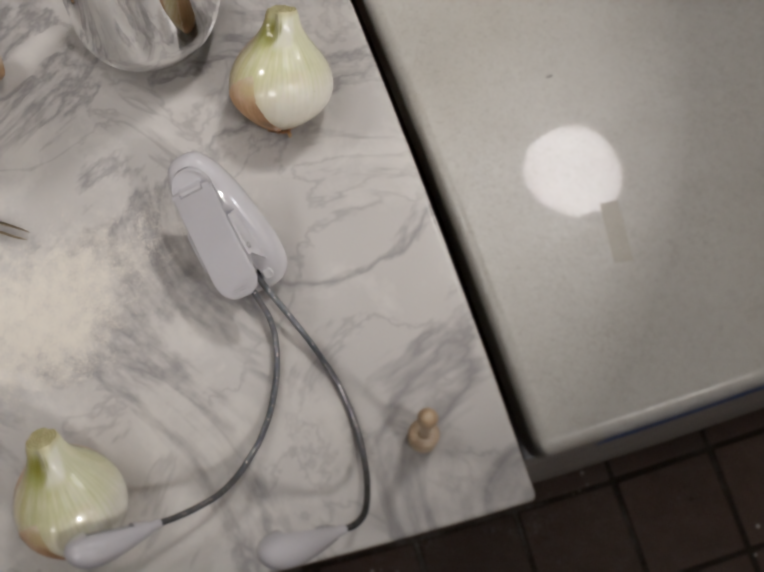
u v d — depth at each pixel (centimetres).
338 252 67.7
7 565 63.3
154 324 68.8
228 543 60.4
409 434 58.3
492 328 66.2
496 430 59.2
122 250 72.1
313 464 61.4
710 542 122.7
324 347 64.8
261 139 73.4
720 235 63.8
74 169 76.4
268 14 68.6
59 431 66.9
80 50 81.5
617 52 72.3
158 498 63.0
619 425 60.5
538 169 69.9
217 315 67.9
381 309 65.0
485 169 71.0
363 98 72.7
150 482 63.6
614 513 128.4
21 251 74.3
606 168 68.5
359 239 67.7
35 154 78.0
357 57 74.4
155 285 70.2
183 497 62.6
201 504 59.1
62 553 57.5
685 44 71.0
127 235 72.6
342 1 77.0
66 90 80.0
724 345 60.5
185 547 61.0
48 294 72.0
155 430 65.2
